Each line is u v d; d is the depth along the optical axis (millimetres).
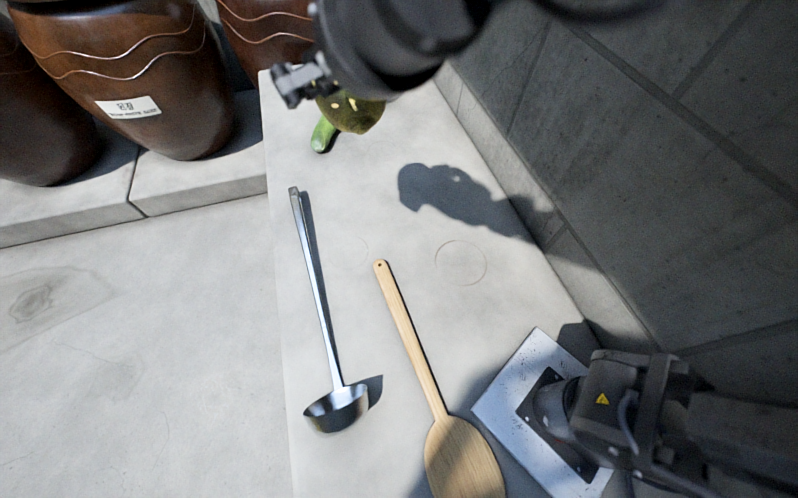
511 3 454
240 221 1193
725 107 245
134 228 1176
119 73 825
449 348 433
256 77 1010
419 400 398
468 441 368
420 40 112
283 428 820
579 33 356
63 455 790
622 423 230
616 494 346
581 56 361
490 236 535
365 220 555
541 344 426
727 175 254
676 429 357
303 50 899
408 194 588
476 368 419
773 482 179
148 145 1066
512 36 470
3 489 753
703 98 257
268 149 658
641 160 321
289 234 539
